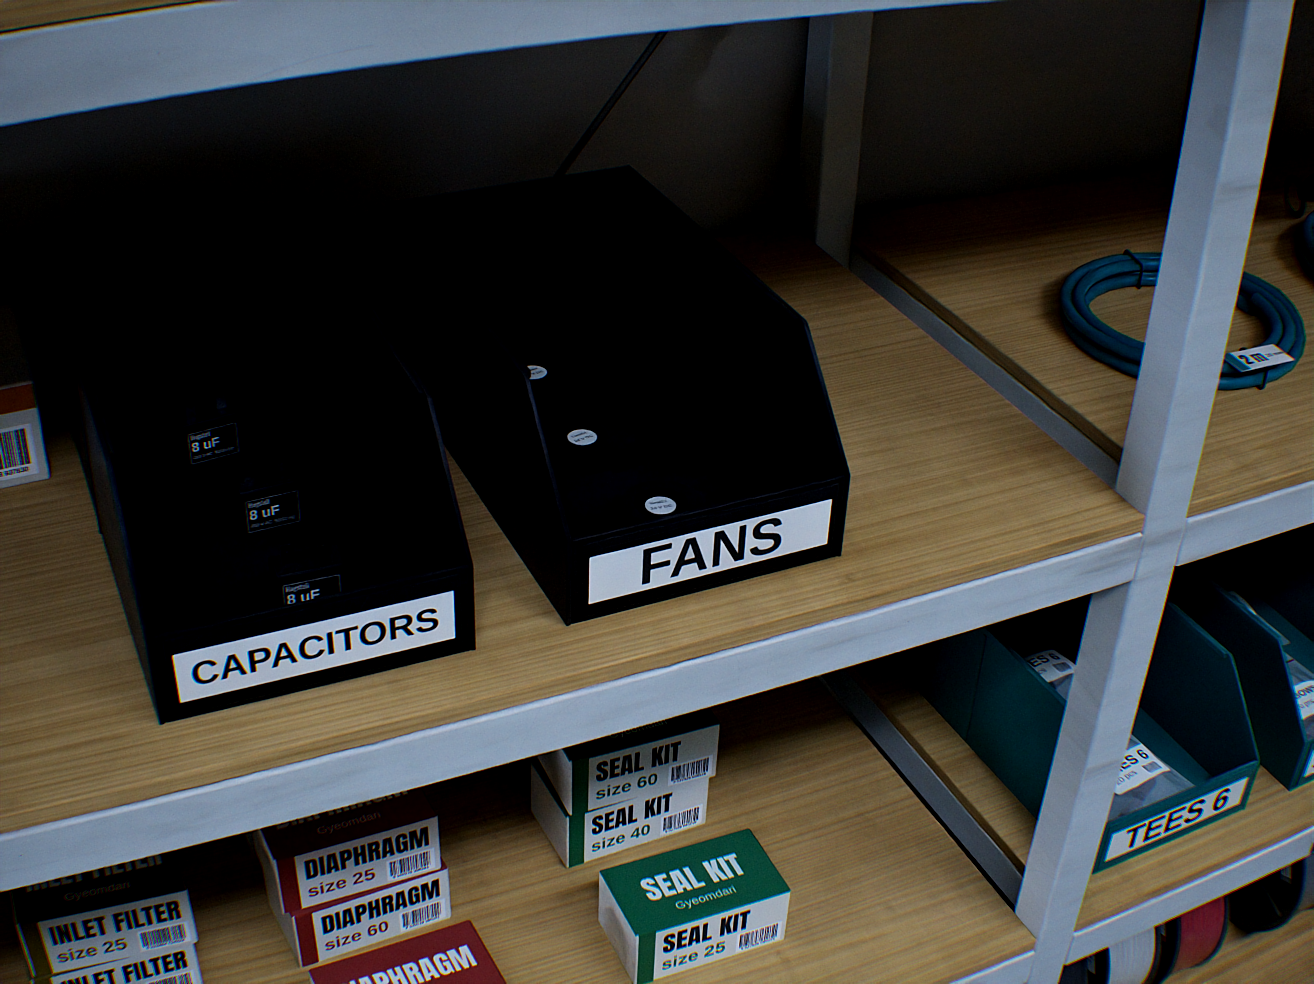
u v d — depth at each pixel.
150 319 1.022
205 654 0.802
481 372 0.943
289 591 0.869
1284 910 1.637
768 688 0.931
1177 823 1.288
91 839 0.779
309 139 1.143
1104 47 1.409
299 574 0.866
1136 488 1.011
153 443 1.025
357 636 0.837
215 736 0.809
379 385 0.946
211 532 0.948
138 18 0.595
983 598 0.973
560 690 0.865
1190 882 1.277
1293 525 1.083
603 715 0.885
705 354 1.067
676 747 1.240
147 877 1.081
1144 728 1.413
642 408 1.082
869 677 1.469
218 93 1.096
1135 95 1.453
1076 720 1.117
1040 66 1.390
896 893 1.251
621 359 1.136
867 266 1.321
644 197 1.103
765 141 1.310
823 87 1.254
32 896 1.057
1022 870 1.283
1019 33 1.362
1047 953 1.226
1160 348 0.964
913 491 1.020
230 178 1.132
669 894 1.170
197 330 1.040
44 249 1.095
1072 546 0.989
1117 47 1.416
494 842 1.282
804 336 0.942
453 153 1.198
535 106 1.207
